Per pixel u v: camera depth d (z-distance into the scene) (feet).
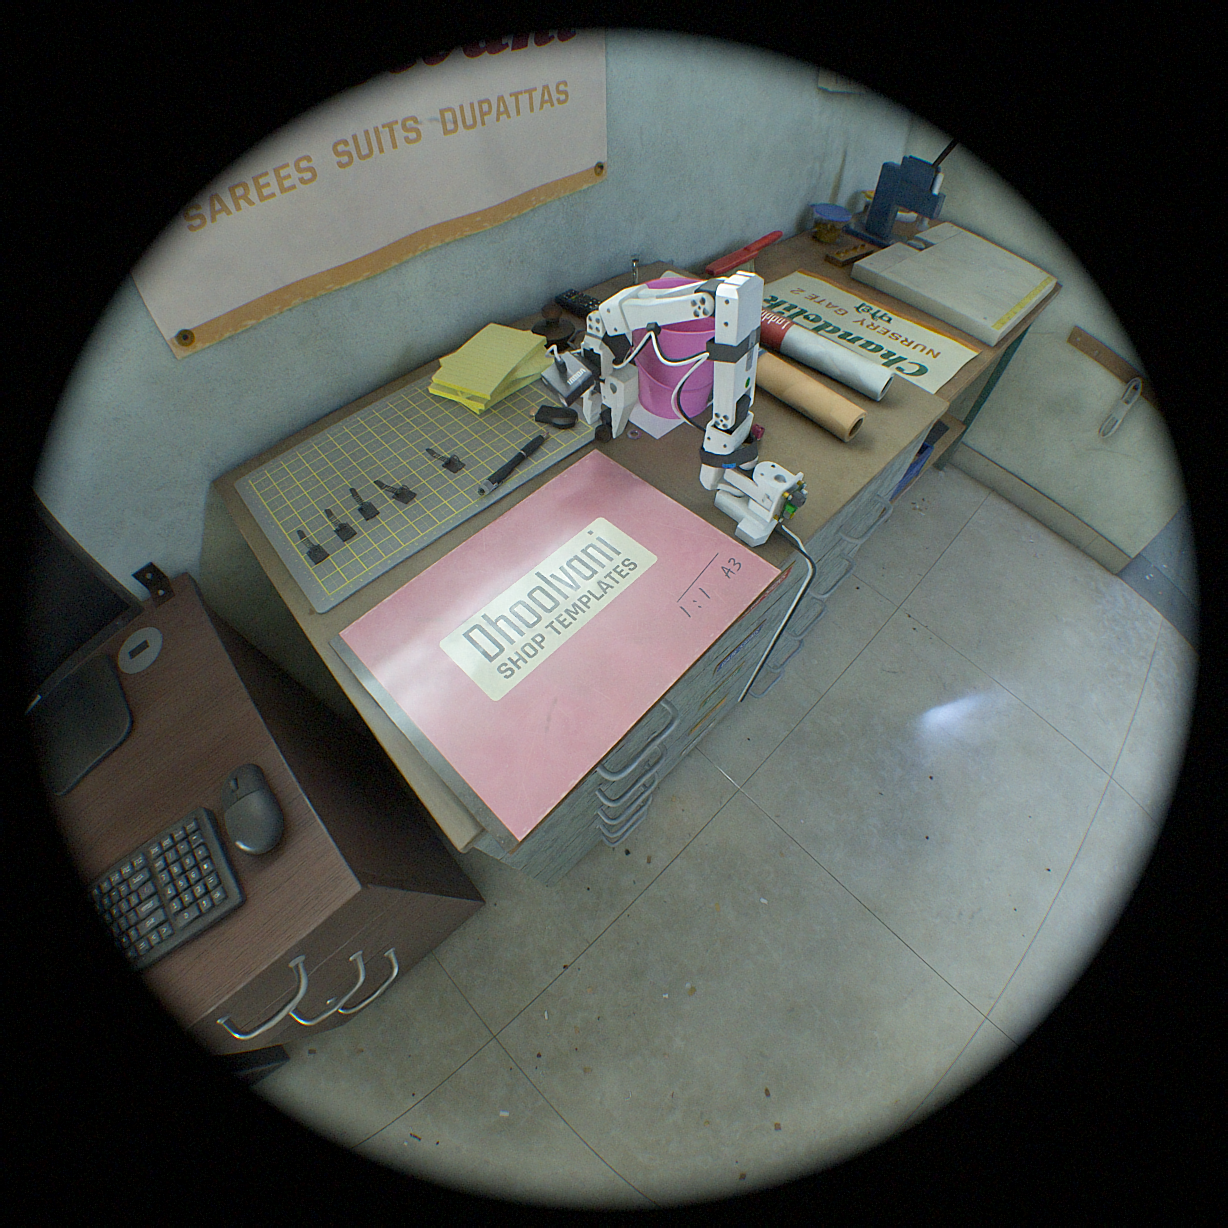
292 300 2.016
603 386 1.991
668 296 1.634
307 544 1.995
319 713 3.299
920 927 3.648
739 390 1.666
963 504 5.930
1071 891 3.685
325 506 2.101
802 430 2.345
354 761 3.238
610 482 2.088
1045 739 4.398
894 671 4.791
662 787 4.259
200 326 1.811
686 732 3.260
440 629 1.733
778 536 2.012
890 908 3.733
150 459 2.003
